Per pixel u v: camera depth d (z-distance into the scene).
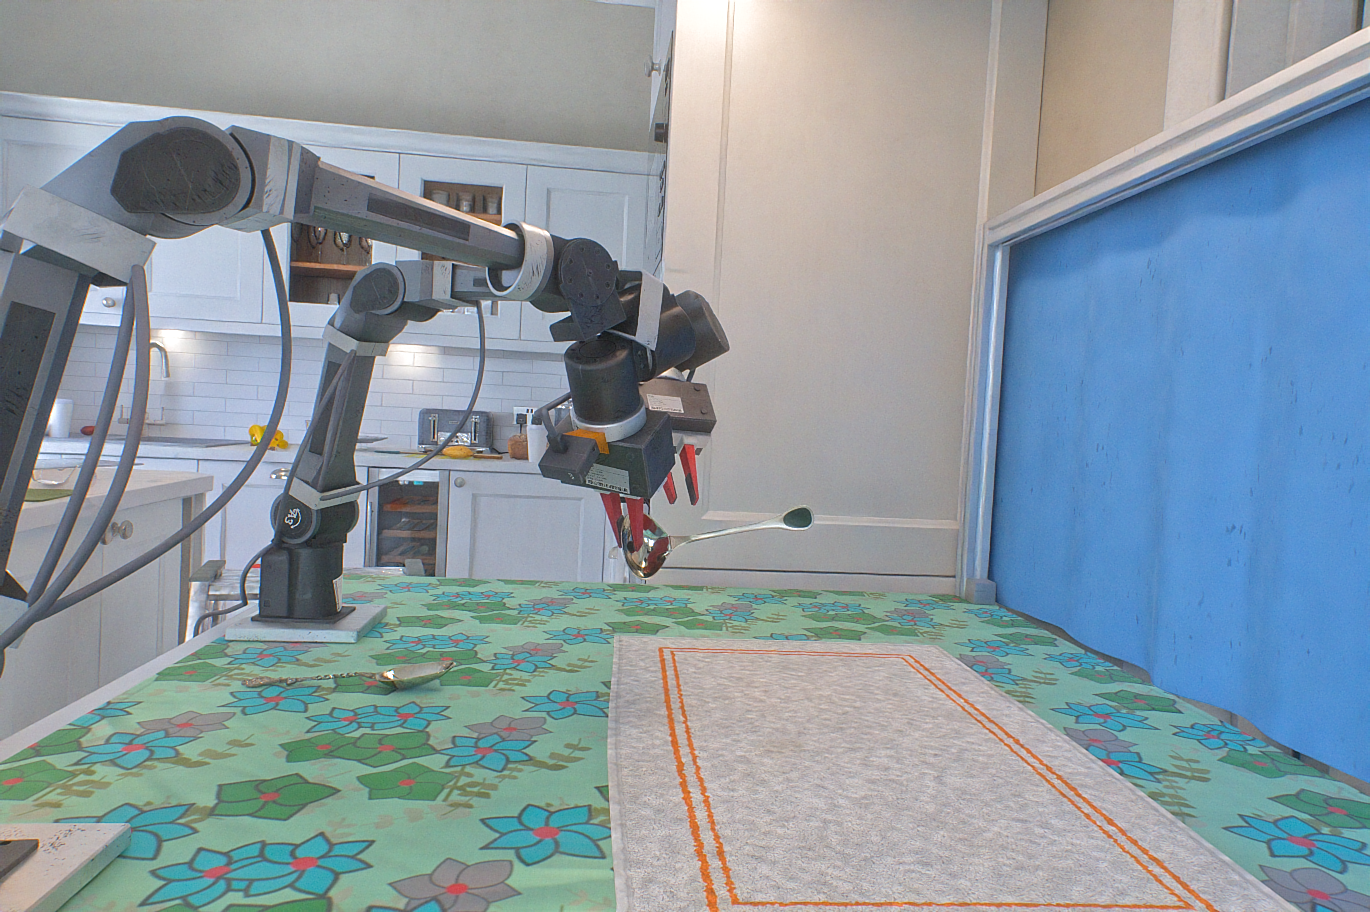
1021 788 0.718
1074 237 1.338
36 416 0.489
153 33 3.909
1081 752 0.807
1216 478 0.991
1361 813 0.721
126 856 0.556
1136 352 1.163
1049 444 1.388
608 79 4.150
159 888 0.522
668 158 1.526
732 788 0.687
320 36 3.991
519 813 0.637
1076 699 0.981
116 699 0.830
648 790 0.676
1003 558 1.492
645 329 0.739
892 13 1.556
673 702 0.883
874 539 1.590
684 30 1.506
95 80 3.891
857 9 1.549
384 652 1.022
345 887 0.531
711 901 0.527
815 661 1.060
